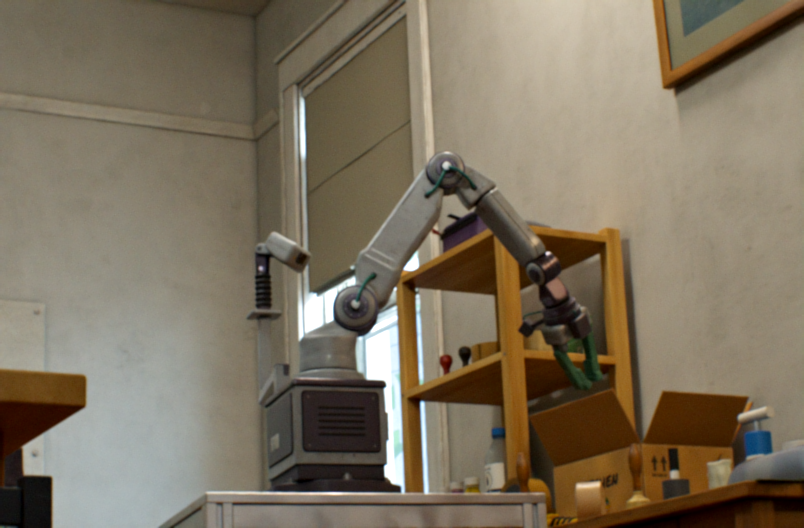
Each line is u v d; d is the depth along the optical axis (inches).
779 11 128.21
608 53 151.59
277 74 223.10
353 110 201.41
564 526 110.33
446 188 113.32
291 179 213.48
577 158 154.78
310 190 210.43
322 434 104.79
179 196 219.82
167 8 226.29
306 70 212.07
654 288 142.03
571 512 128.12
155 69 222.97
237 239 222.35
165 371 212.38
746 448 120.34
